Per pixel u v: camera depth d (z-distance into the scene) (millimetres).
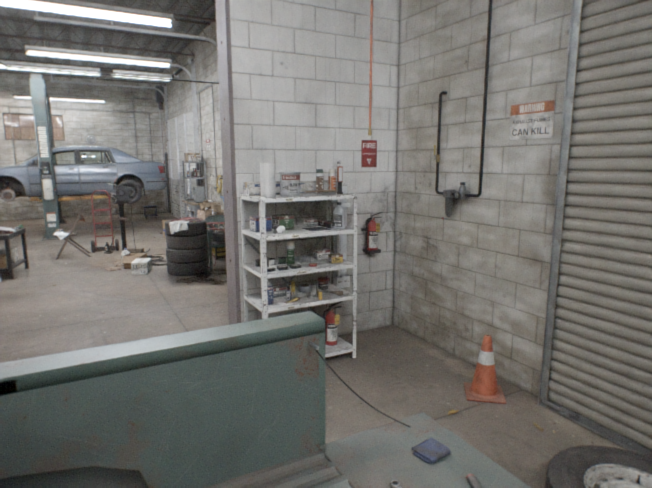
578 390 3060
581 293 2985
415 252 4525
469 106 3759
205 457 1309
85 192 11674
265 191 3537
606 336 2865
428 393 3489
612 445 2840
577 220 2978
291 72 4002
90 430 1151
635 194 2644
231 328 1355
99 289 6417
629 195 2674
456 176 3954
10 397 1057
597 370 2933
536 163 3263
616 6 2648
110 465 1187
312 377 1439
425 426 1626
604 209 2824
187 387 1253
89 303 5774
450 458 1450
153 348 1210
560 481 2183
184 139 13091
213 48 9902
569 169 2988
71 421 1127
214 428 1309
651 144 2565
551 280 3140
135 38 11223
